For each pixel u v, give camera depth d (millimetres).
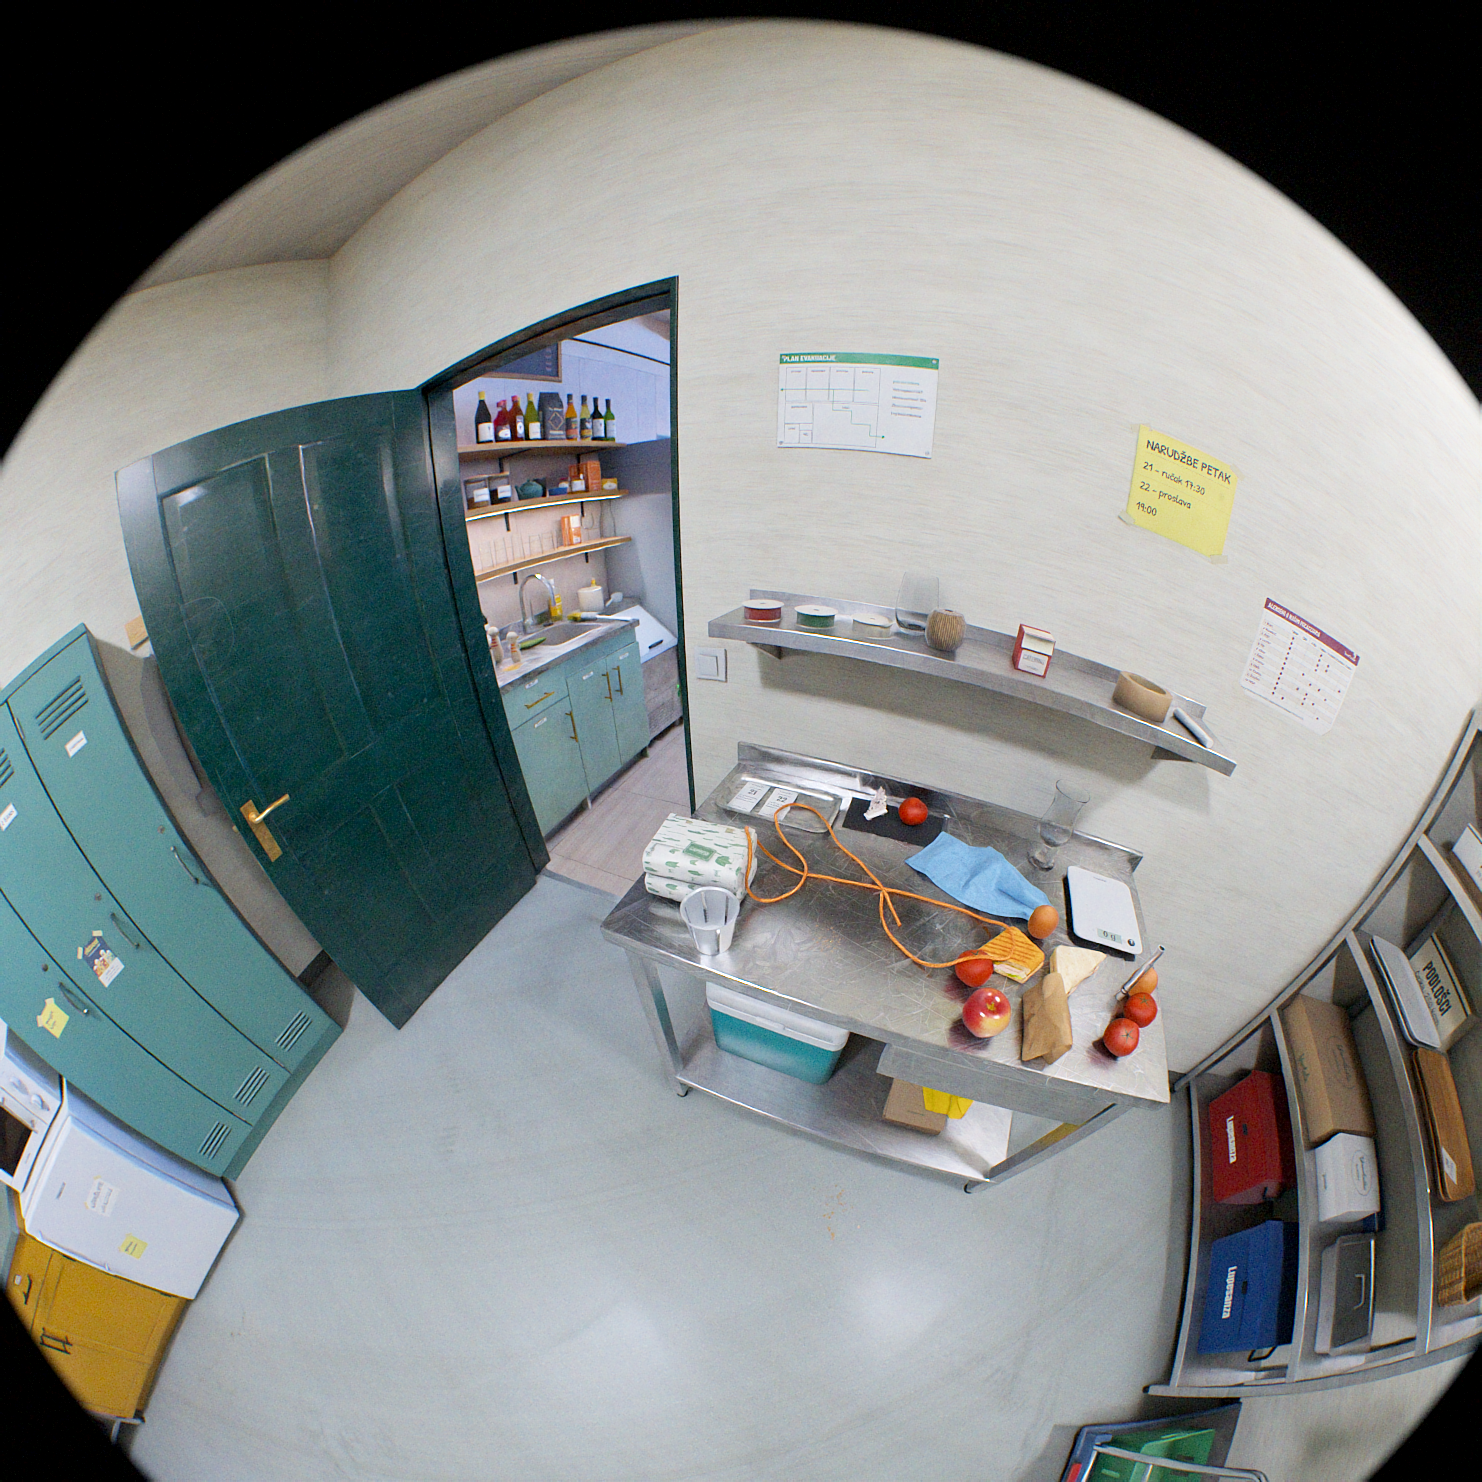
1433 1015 350
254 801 830
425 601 1135
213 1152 792
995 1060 648
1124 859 947
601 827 2442
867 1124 1202
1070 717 834
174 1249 429
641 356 1928
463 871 1686
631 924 837
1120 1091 584
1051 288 281
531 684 1834
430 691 1298
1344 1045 667
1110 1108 661
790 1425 699
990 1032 639
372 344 556
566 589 2499
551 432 1603
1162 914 997
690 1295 990
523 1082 1440
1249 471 335
